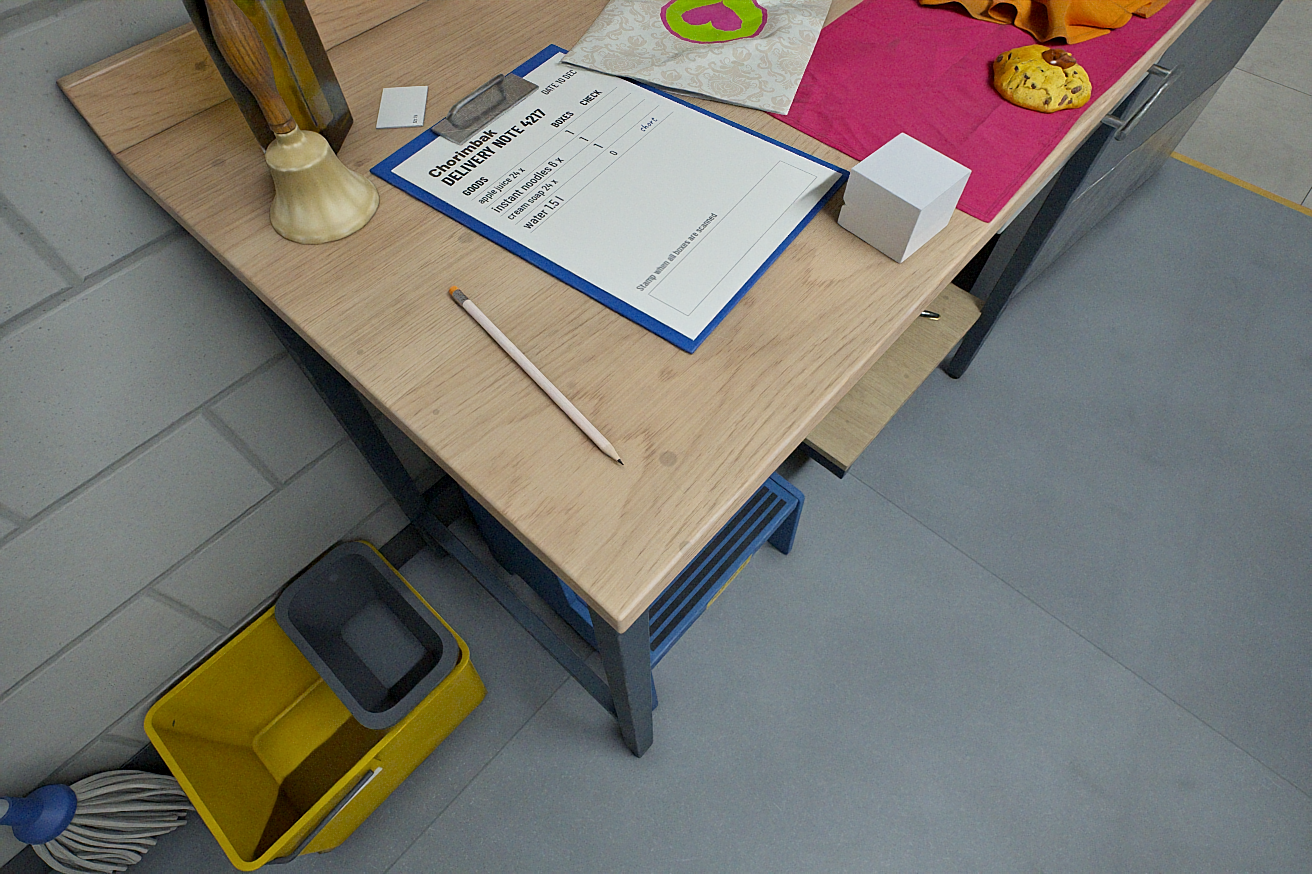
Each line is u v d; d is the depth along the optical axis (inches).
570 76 24.80
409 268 20.17
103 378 27.65
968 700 47.50
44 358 25.60
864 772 45.20
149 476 31.83
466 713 46.25
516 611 43.27
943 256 20.32
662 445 17.00
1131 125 29.48
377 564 41.32
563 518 16.00
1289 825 43.53
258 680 43.02
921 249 20.47
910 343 53.33
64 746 37.60
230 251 20.56
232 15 16.45
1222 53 58.61
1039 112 23.81
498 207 21.22
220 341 30.57
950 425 59.10
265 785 42.77
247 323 31.05
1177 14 27.02
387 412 18.08
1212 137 79.18
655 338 18.76
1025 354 63.04
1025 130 23.30
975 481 56.29
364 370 18.24
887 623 50.29
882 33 26.41
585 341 18.72
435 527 46.27
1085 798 44.36
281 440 36.55
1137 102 49.47
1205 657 48.92
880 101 24.16
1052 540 53.59
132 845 40.39
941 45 25.96
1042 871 42.31
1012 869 42.38
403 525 49.89
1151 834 43.31
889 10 27.28
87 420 28.15
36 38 20.40
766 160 22.33
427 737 42.83
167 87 22.89
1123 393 60.74
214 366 31.06
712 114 23.69
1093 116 23.79
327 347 18.66
